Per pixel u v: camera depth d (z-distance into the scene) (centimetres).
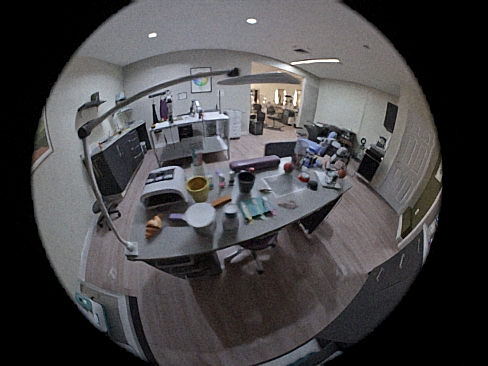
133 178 186.9
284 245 104.7
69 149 48.2
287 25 72.9
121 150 144.7
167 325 34.0
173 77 212.8
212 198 55.8
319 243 100.8
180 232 40.4
